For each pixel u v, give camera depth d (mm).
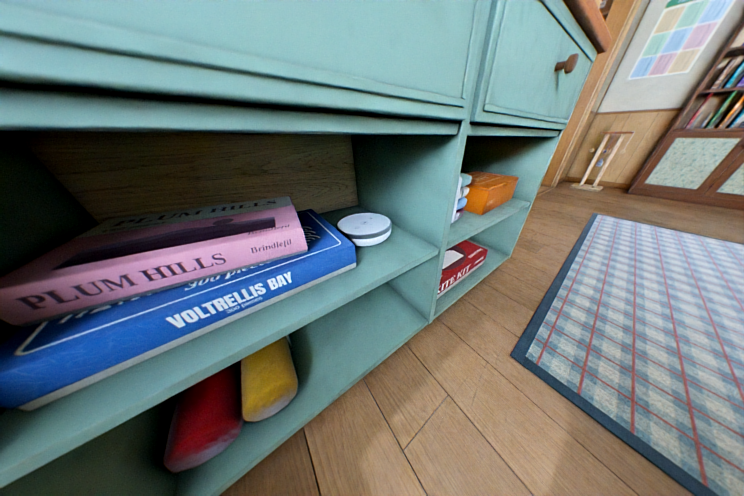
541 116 422
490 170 790
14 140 259
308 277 290
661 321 638
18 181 244
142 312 196
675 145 1789
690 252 1025
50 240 253
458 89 240
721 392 460
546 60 343
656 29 1817
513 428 404
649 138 2041
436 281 461
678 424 408
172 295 218
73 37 83
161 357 206
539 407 437
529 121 401
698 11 1644
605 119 2234
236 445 323
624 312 669
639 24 1874
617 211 1602
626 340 577
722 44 1613
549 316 651
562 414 425
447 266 654
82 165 304
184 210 331
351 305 590
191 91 111
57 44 83
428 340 577
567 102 493
